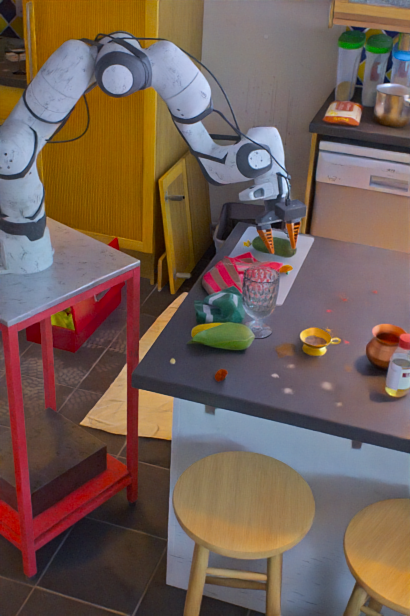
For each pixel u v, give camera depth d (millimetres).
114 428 3036
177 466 2204
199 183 4105
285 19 3759
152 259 3903
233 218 4065
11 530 2428
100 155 3700
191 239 4061
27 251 2148
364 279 2223
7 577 2447
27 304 2037
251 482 1904
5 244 2131
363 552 1736
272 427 2041
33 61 3574
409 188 3316
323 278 2216
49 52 3536
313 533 2169
